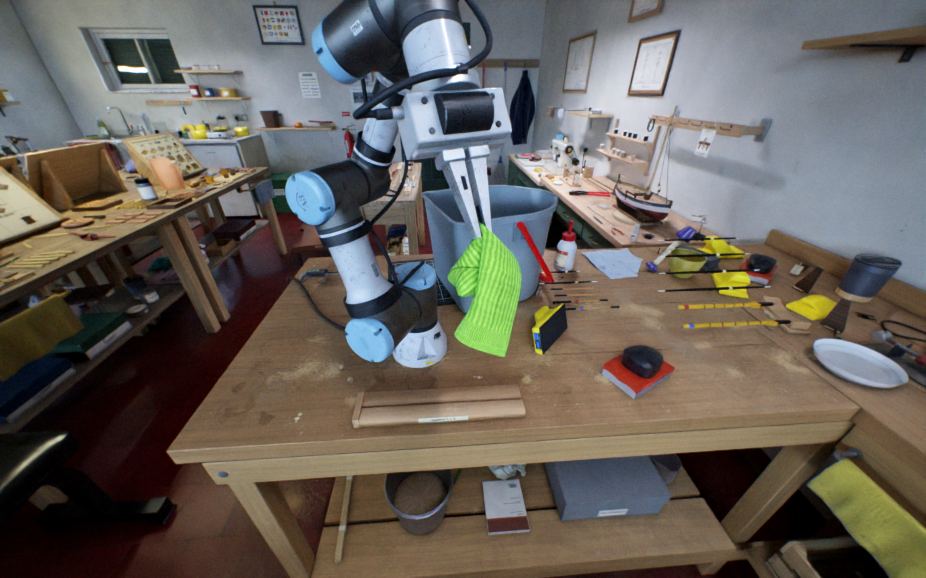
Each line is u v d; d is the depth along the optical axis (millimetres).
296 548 825
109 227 1628
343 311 907
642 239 1489
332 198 466
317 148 4279
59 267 1265
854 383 683
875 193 978
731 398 651
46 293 1248
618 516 1020
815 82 1121
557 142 2767
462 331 353
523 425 599
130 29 3642
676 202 1795
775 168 1264
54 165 1827
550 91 3663
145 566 1119
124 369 1905
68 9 3437
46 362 1364
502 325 355
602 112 2548
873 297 964
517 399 629
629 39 2166
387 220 2110
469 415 598
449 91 308
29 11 3424
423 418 593
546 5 3688
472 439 599
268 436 581
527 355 757
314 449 582
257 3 3515
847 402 642
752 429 647
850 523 618
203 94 3895
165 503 1233
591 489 984
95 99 3848
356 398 652
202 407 634
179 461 574
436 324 724
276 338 809
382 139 508
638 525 1002
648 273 1090
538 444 623
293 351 769
